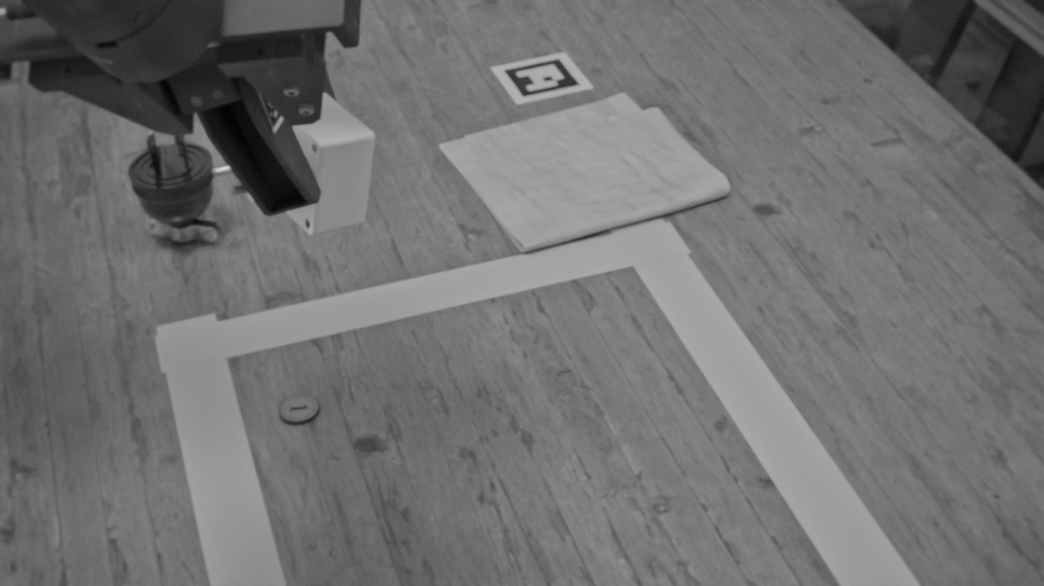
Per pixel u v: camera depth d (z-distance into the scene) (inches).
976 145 41.67
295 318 36.44
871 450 32.03
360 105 44.62
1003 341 34.77
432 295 36.98
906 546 29.76
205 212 40.34
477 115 43.88
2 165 42.76
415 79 45.76
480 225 39.35
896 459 31.77
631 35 47.55
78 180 41.92
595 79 45.34
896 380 33.82
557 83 45.20
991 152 41.36
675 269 37.49
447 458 32.34
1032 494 30.74
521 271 37.64
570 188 40.29
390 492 31.57
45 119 44.79
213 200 40.80
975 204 39.34
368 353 35.29
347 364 35.00
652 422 33.02
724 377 34.13
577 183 40.48
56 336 36.22
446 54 46.97
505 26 48.35
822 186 40.26
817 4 48.91
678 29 47.77
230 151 25.54
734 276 37.18
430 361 34.98
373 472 32.07
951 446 32.01
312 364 35.04
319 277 37.78
